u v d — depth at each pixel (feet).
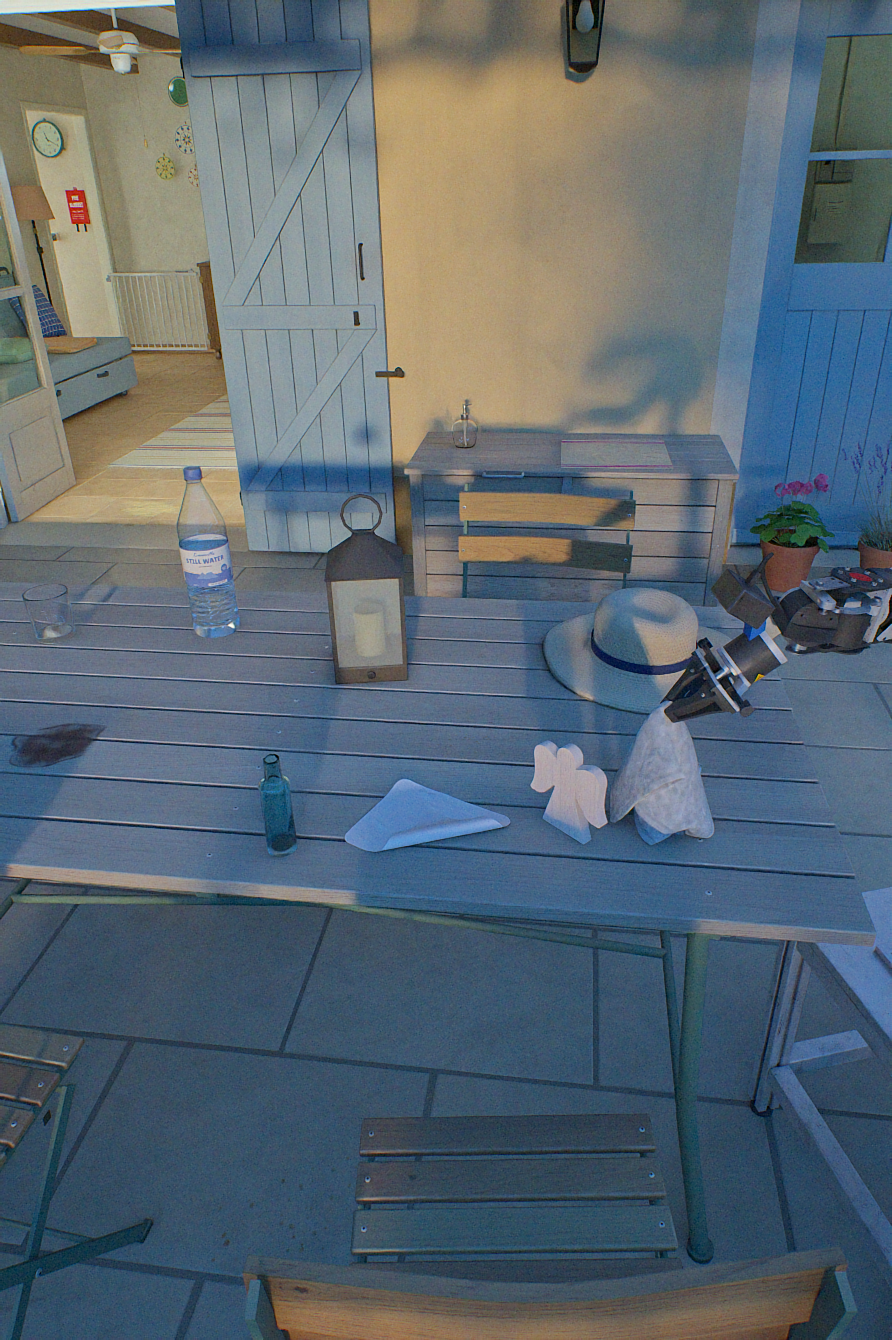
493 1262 3.237
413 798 4.097
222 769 4.341
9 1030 4.182
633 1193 3.447
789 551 11.541
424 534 11.284
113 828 3.960
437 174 11.021
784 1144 5.175
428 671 5.158
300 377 12.241
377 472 12.726
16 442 14.980
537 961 6.421
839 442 12.548
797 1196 4.910
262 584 12.574
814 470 12.774
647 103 10.383
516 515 6.930
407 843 3.769
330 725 4.670
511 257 11.348
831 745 8.746
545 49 10.272
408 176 11.075
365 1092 5.534
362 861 3.730
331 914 6.888
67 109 26.067
